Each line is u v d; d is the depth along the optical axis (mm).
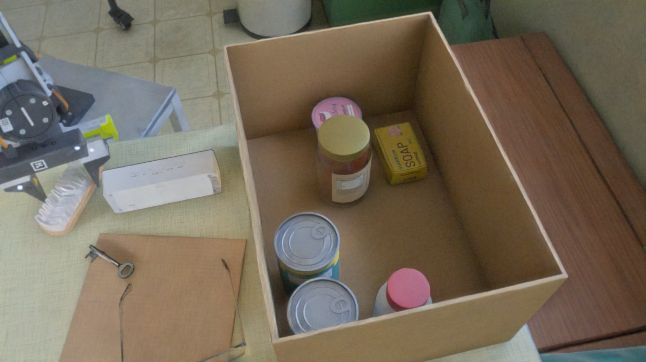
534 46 1352
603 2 1157
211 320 663
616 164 1138
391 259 705
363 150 660
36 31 2121
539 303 533
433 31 692
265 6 1909
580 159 1148
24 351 650
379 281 688
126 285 692
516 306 523
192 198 772
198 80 1938
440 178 776
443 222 735
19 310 680
